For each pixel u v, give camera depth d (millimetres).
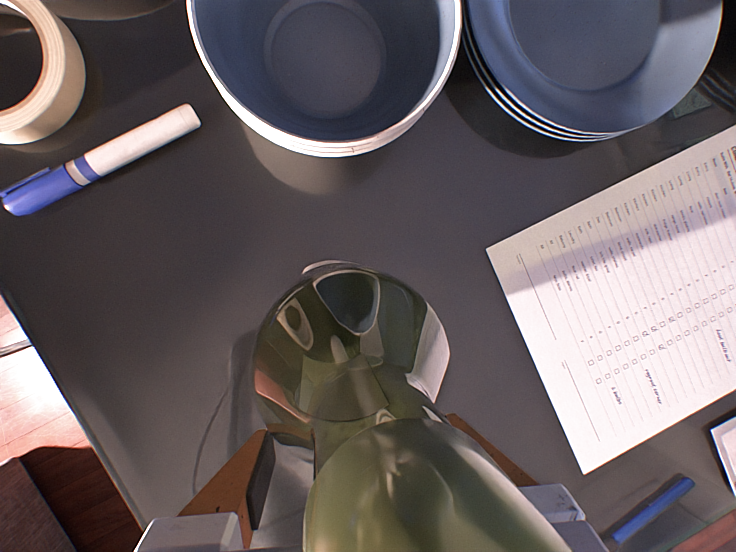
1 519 857
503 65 285
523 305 330
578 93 300
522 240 327
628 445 349
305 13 270
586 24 303
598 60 305
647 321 346
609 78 307
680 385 353
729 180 348
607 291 340
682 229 345
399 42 265
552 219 330
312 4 271
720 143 345
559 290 334
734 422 359
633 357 346
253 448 138
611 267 339
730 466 360
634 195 338
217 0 225
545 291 332
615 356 344
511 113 301
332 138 226
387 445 55
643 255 342
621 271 340
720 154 346
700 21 302
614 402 346
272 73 269
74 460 1029
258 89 246
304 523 57
